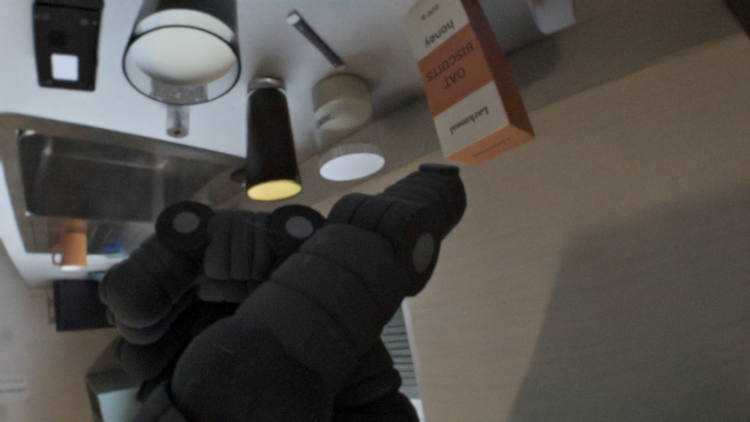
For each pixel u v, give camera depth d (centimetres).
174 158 74.5
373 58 37.9
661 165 30.7
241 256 6.6
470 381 43.3
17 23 15.2
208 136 46.2
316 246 5.0
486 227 43.7
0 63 17.4
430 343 47.5
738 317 23.8
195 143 47.0
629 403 30.6
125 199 71.4
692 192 28.4
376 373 5.7
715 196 26.6
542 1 24.3
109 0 19.2
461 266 45.5
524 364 39.2
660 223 30.7
